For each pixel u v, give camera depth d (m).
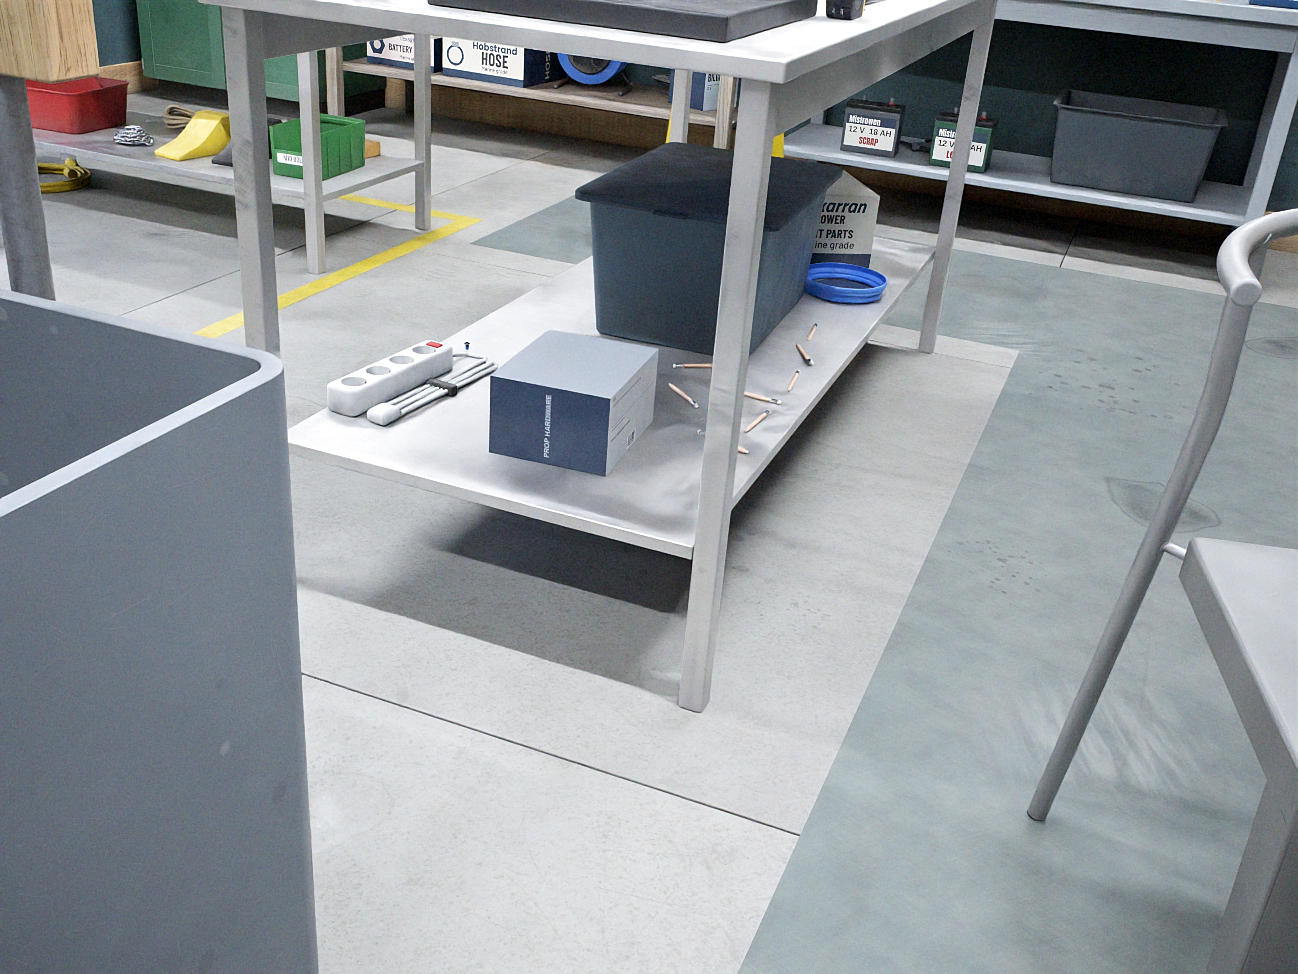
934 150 4.107
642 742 1.687
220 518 0.678
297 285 3.230
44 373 0.783
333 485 2.274
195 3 4.900
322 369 2.749
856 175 4.715
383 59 4.775
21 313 0.770
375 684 1.758
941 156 4.105
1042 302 3.564
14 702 0.571
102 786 0.639
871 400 2.821
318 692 1.732
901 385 2.915
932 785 1.651
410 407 1.950
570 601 1.986
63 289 3.077
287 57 4.840
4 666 0.560
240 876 0.778
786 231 2.273
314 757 1.612
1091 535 2.316
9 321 0.777
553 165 4.618
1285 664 1.080
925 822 1.586
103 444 0.787
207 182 4.057
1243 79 4.137
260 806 0.780
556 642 1.882
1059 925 1.447
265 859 0.800
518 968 1.336
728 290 1.493
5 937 0.600
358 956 1.334
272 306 1.782
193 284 3.179
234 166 1.688
